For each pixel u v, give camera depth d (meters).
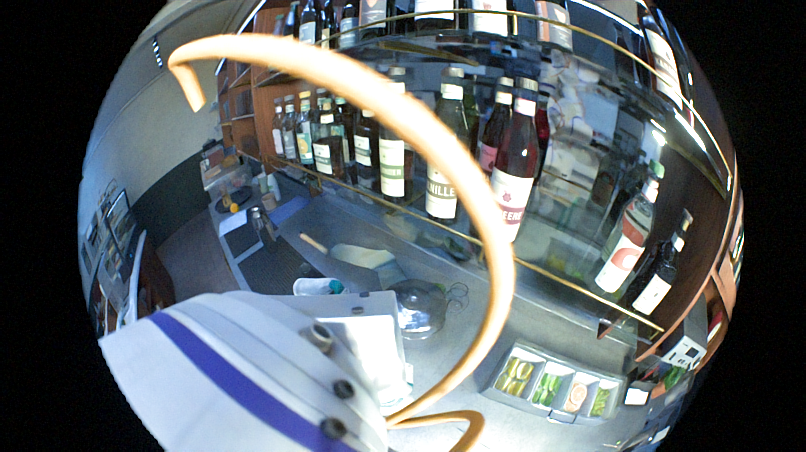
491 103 0.435
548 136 0.394
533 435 0.314
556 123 0.365
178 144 1.883
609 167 0.324
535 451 0.259
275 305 0.063
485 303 0.725
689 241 0.129
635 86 0.170
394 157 0.440
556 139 0.385
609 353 0.458
